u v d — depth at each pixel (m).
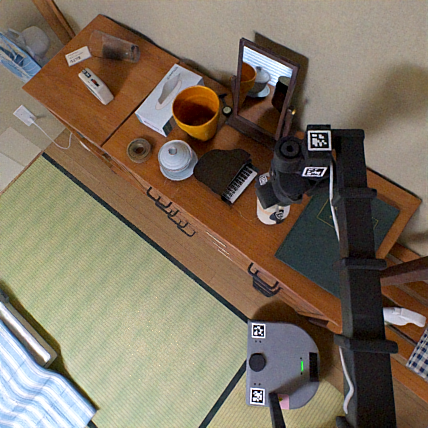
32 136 1.810
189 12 0.854
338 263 0.371
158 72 1.069
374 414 0.310
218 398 1.428
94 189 1.810
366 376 0.321
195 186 0.924
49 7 1.472
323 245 0.817
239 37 0.805
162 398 1.438
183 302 1.562
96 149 1.420
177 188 0.928
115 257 1.670
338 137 0.415
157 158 0.966
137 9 1.015
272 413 1.031
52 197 1.822
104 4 1.133
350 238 0.370
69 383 1.475
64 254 1.705
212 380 1.440
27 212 1.808
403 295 1.075
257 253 0.844
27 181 1.873
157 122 0.945
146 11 0.990
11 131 1.688
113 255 1.675
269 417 1.372
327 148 0.395
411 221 0.987
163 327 1.534
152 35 1.090
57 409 1.441
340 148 0.414
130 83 1.067
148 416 1.421
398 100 0.646
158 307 1.566
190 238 1.660
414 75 0.578
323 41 0.647
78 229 1.742
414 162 0.763
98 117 1.037
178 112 0.897
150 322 1.548
